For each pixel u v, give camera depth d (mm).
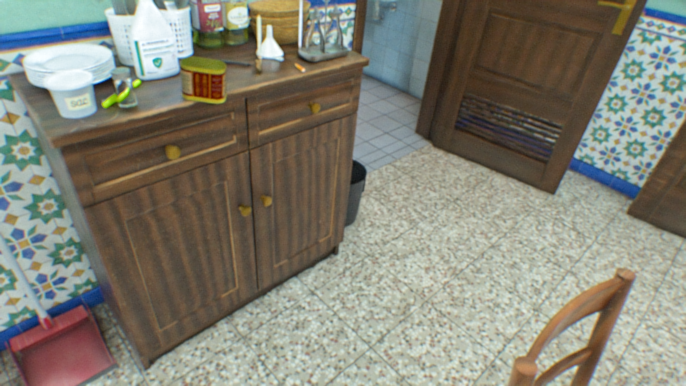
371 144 2672
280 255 1520
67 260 1365
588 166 2545
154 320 1231
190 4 1177
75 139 810
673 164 2031
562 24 1960
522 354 1511
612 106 2332
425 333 1552
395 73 3420
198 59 926
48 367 1316
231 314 1548
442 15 2369
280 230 1446
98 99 921
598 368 1487
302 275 1733
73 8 1036
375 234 1977
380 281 1742
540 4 1976
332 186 1538
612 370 1485
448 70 2475
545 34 2026
